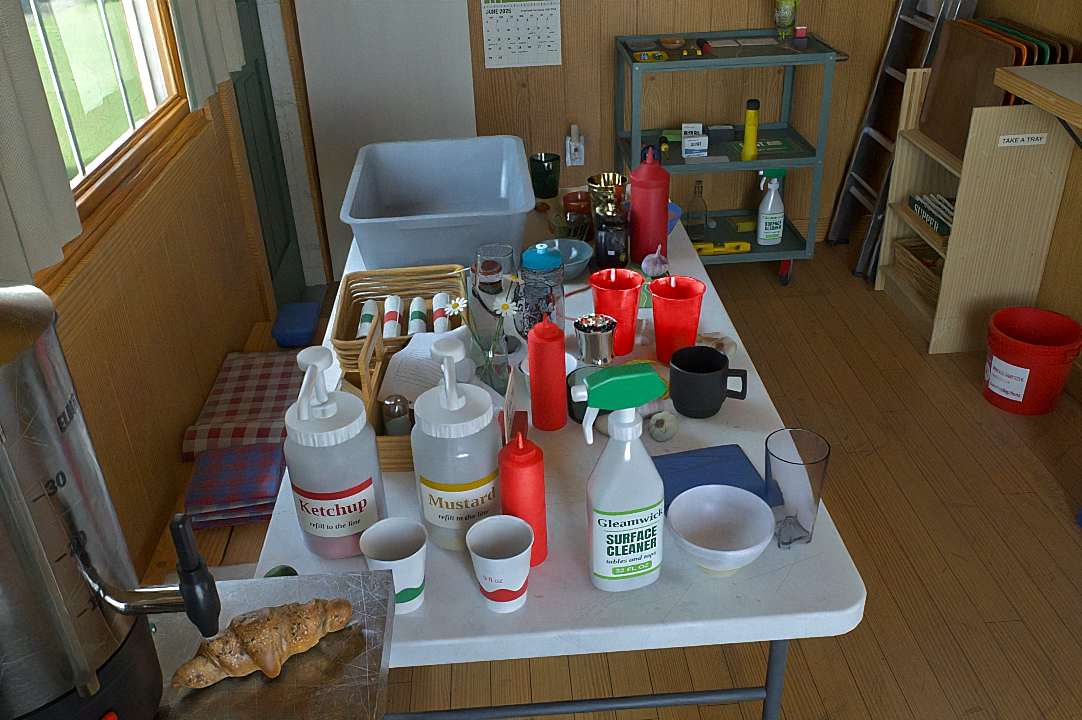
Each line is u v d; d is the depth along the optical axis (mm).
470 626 1123
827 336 3219
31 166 1247
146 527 1797
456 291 1879
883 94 3589
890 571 2227
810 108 3654
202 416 2096
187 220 2141
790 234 3625
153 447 1857
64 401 656
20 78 1267
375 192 2274
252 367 2262
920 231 3108
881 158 3769
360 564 1224
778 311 3392
